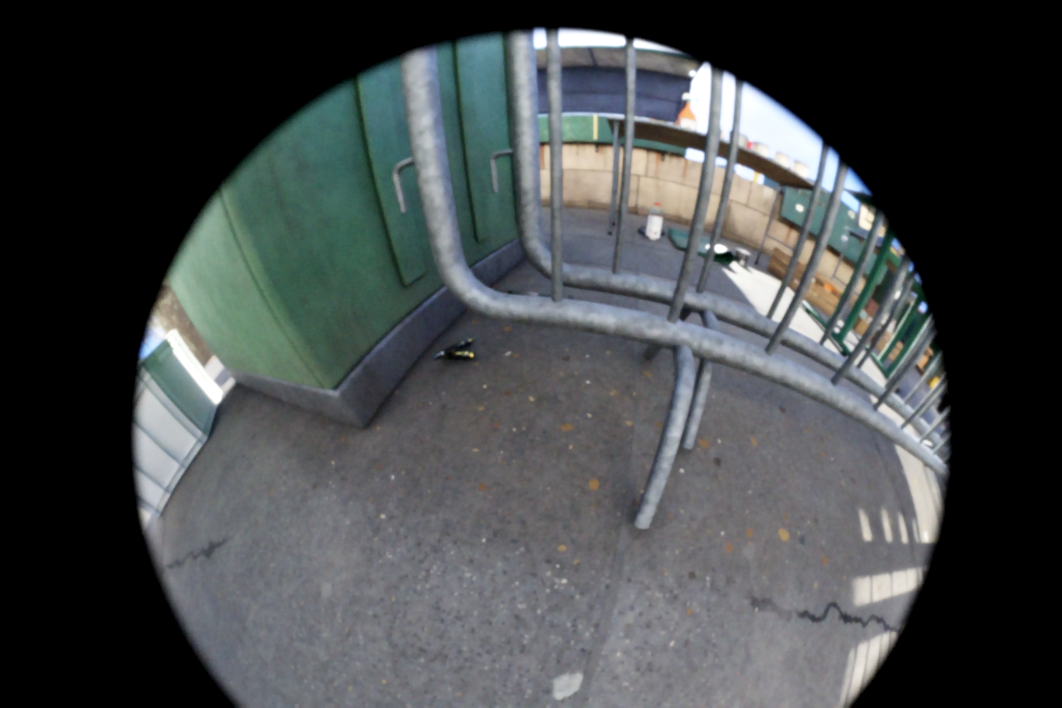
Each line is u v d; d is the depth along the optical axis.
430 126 0.104
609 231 1.187
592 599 0.245
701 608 0.223
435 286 0.465
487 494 0.323
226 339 0.289
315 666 0.164
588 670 0.197
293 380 0.324
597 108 1.312
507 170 0.514
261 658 0.137
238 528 0.262
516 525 0.299
